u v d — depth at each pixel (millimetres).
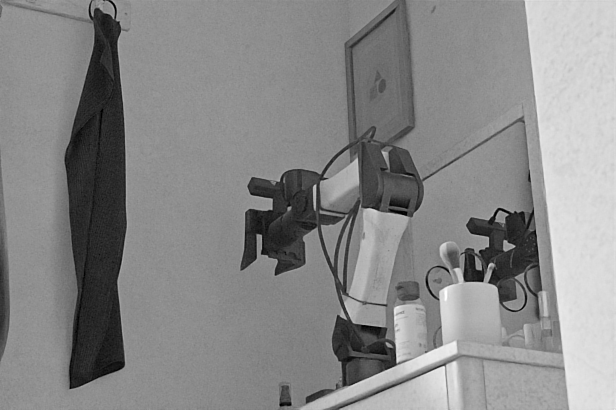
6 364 2406
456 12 2707
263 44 2964
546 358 1823
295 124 2929
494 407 1758
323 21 3076
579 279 1341
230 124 2841
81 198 2520
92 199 2533
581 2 1412
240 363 2647
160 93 2780
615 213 1309
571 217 1368
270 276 2755
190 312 2631
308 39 3035
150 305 2593
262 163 2847
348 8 3130
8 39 2645
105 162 2551
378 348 2193
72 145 2590
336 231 2881
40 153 2591
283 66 2970
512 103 2482
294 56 2996
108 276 2465
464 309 1838
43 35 2689
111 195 2523
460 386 1752
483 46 2599
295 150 2903
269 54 2962
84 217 2504
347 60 3043
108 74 2584
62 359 2463
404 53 2826
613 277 1296
